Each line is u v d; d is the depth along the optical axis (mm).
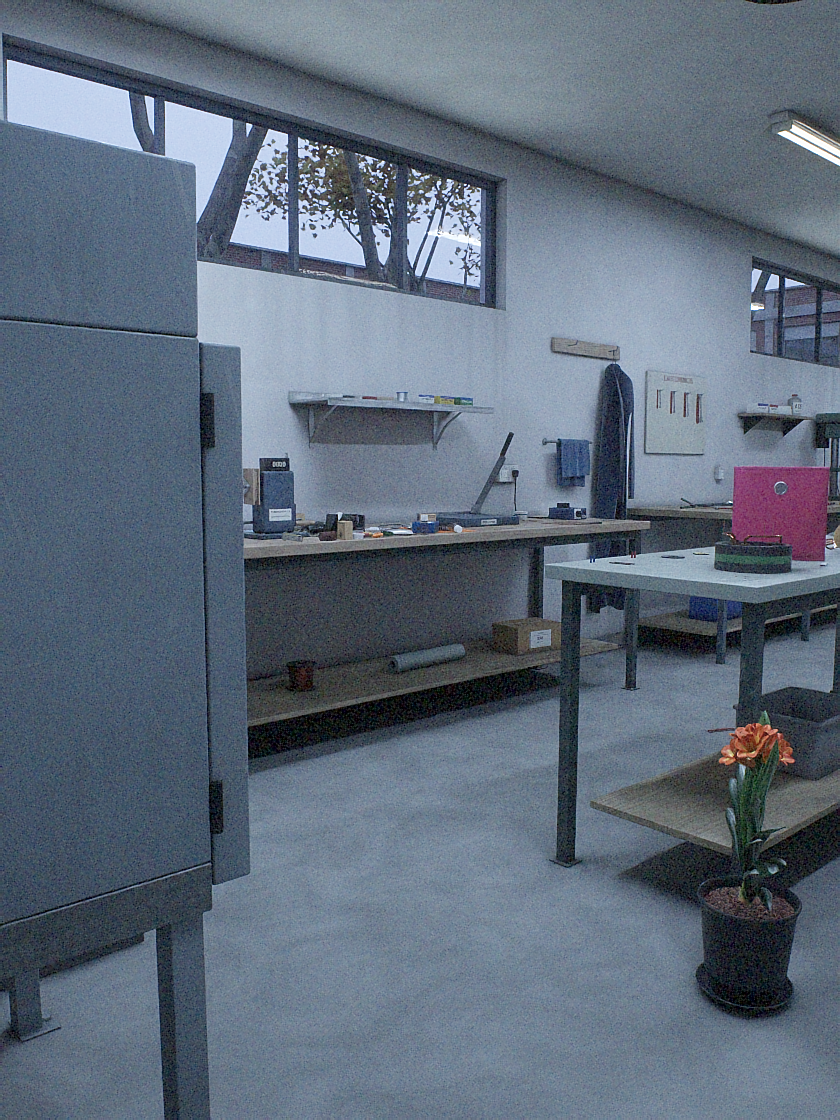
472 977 2053
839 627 3792
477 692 4688
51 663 1068
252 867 2624
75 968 2075
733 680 4944
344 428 4273
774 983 1900
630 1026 1865
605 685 4838
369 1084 1687
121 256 1085
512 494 5064
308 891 2476
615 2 3346
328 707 3601
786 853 2711
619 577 2400
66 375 1053
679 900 2420
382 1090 1670
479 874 2583
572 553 5449
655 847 2764
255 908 2377
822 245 7028
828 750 2746
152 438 1130
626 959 2126
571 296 5267
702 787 2659
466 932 2256
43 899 1081
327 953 2155
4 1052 1763
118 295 1086
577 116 4477
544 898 2437
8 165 991
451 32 3599
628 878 2554
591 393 5453
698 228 6073
